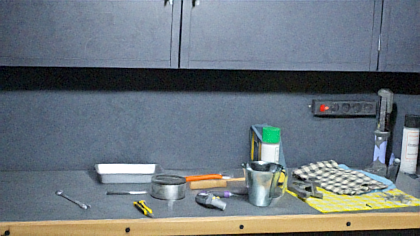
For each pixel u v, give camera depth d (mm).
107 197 3460
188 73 3828
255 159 3884
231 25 3555
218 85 3868
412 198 3651
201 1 3509
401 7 3706
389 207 3520
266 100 3931
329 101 3955
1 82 3655
